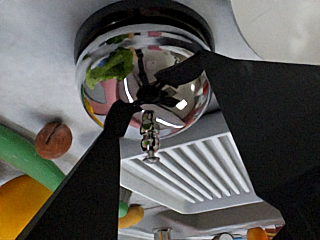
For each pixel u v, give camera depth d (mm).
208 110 194
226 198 372
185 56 100
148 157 95
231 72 61
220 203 371
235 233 806
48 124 179
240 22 103
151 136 101
